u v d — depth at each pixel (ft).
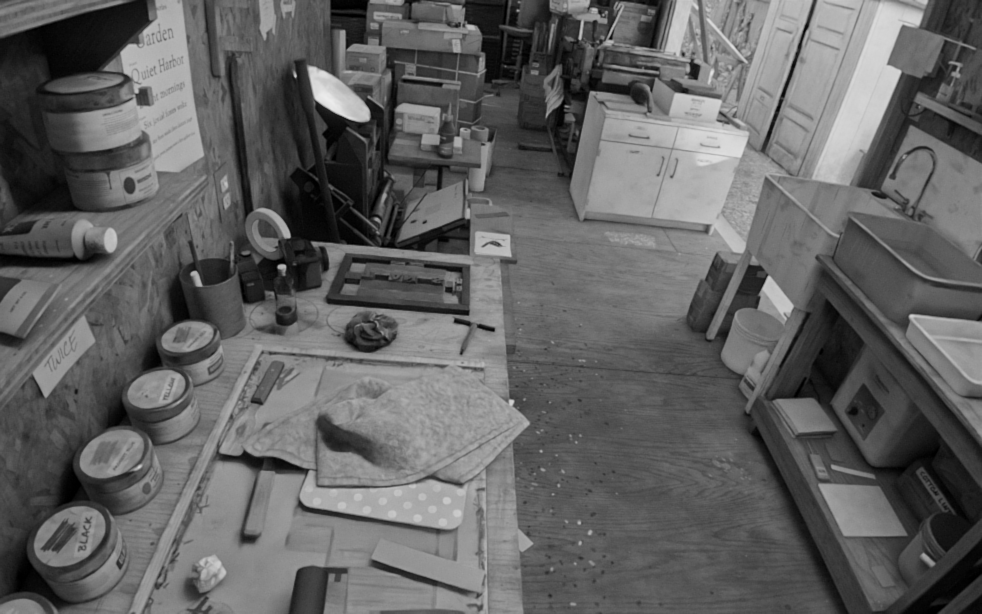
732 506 6.235
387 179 5.915
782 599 5.295
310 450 2.559
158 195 2.053
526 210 12.365
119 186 1.882
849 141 15.233
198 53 3.121
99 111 1.708
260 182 4.473
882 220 5.531
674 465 6.671
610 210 11.972
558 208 12.654
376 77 13.044
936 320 4.588
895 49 6.021
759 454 6.959
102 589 1.908
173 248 3.109
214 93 3.418
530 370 7.838
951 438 3.997
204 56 3.204
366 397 2.787
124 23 1.813
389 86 14.629
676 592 5.292
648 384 7.874
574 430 6.974
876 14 13.136
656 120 10.817
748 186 15.545
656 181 11.584
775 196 7.033
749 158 17.951
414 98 14.293
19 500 1.922
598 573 5.396
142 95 2.207
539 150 15.848
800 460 6.045
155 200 2.016
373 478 2.484
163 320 3.062
